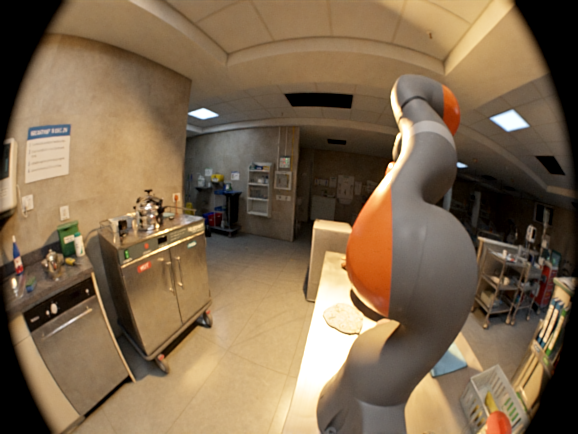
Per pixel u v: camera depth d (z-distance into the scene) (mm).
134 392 683
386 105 2287
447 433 150
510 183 2157
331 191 6627
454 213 5120
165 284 1086
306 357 485
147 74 1076
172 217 1368
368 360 244
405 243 186
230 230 4225
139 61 926
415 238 179
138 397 669
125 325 940
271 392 1061
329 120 3497
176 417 689
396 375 192
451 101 261
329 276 991
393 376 195
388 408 194
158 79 1227
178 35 883
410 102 295
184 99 1664
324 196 6437
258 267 2984
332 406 277
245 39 1285
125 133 1046
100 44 442
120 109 921
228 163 4530
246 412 883
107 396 494
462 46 528
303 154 6694
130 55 801
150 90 1180
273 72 1706
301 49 1297
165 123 1492
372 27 928
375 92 2016
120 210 1132
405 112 311
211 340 1441
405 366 186
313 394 366
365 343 279
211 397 927
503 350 679
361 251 239
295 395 363
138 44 758
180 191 1905
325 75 1668
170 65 1263
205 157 4730
